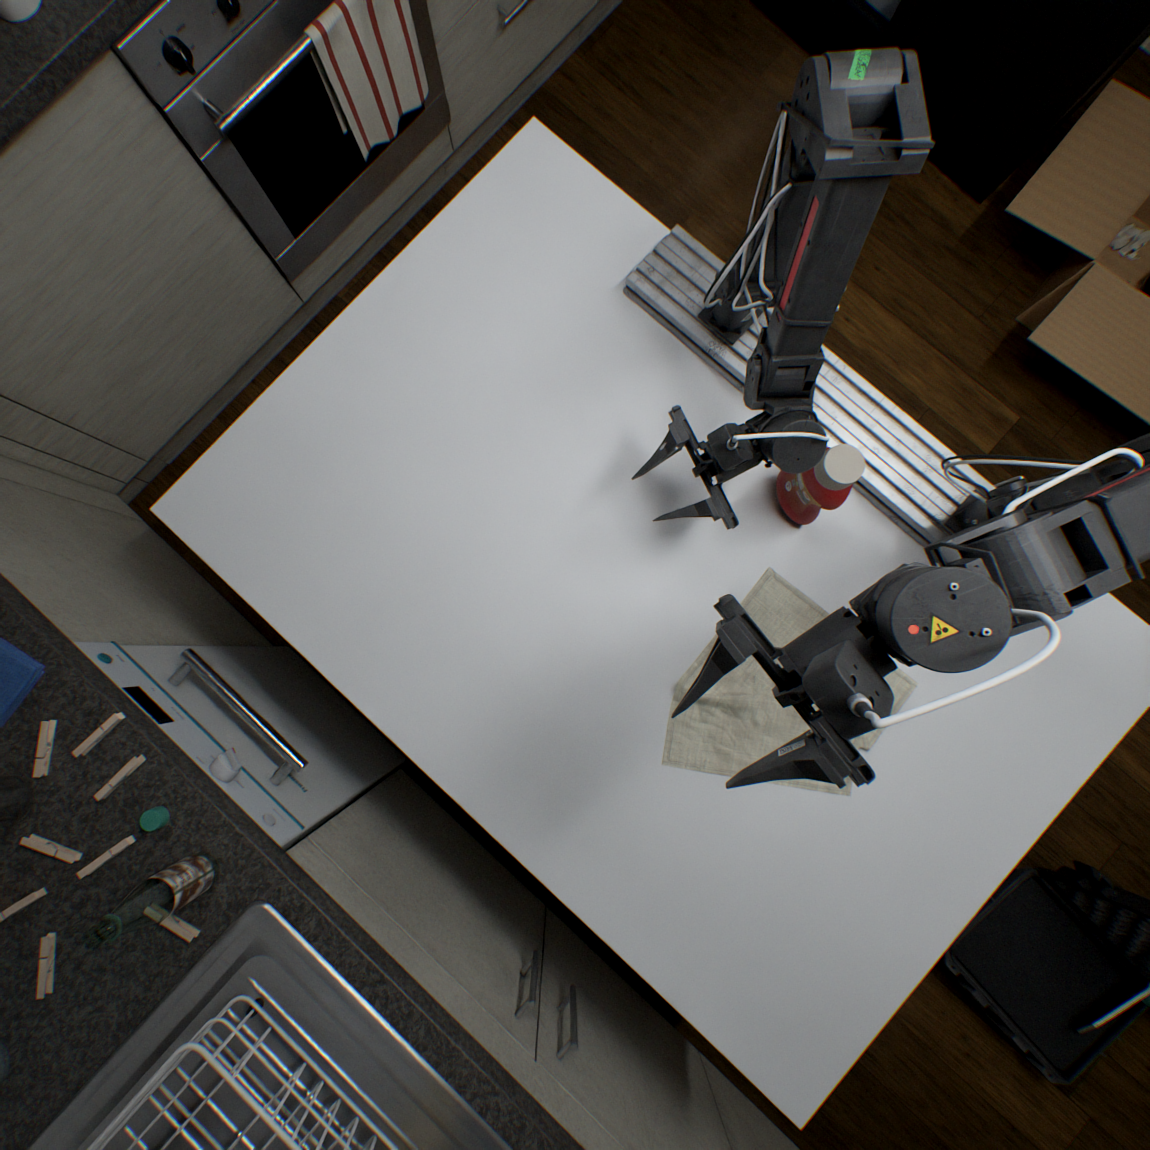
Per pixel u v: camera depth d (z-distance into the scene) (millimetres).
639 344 944
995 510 766
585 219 964
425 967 908
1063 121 1750
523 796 884
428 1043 754
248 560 919
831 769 422
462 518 922
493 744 891
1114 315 1512
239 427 938
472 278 957
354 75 1190
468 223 965
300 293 1594
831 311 621
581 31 1825
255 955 768
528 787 885
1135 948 1390
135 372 1375
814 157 512
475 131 1769
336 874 933
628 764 887
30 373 1196
